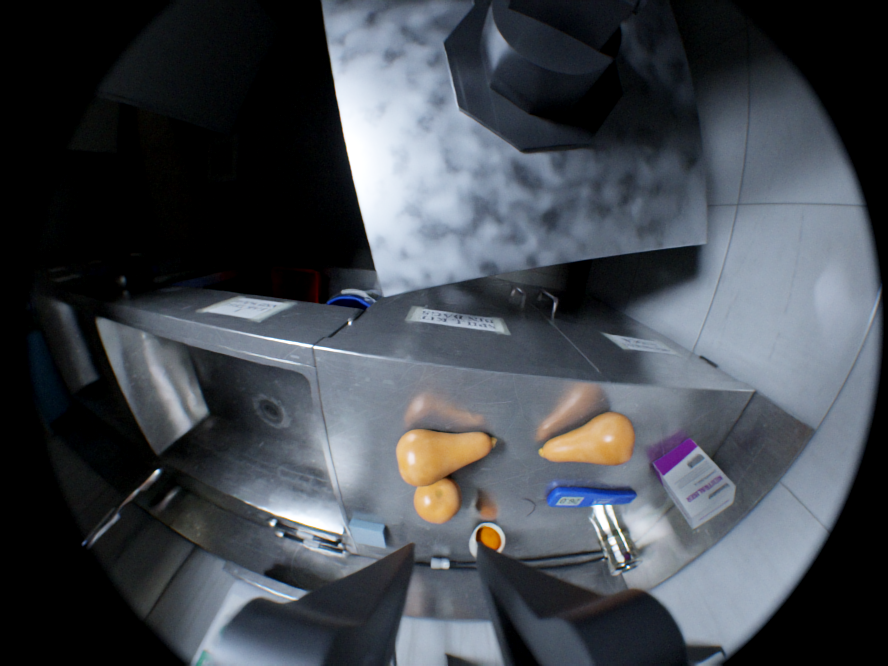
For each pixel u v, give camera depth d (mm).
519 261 282
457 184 254
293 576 376
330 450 323
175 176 906
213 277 635
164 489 422
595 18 104
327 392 282
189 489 452
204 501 452
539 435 296
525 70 156
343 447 316
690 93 188
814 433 162
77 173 698
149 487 380
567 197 253
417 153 243
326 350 262
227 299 368
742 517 230
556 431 293
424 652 295
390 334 331
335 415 295
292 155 913
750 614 133
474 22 177
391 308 438
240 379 556
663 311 550
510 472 323
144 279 736
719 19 219
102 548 201
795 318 220
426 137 236
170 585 240
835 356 150
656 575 342
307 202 993
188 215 993
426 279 293
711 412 286
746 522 223
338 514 464
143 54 285
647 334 517
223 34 477
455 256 282
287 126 862
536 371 276
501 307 548
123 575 190
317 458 593
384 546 404
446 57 196
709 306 407
